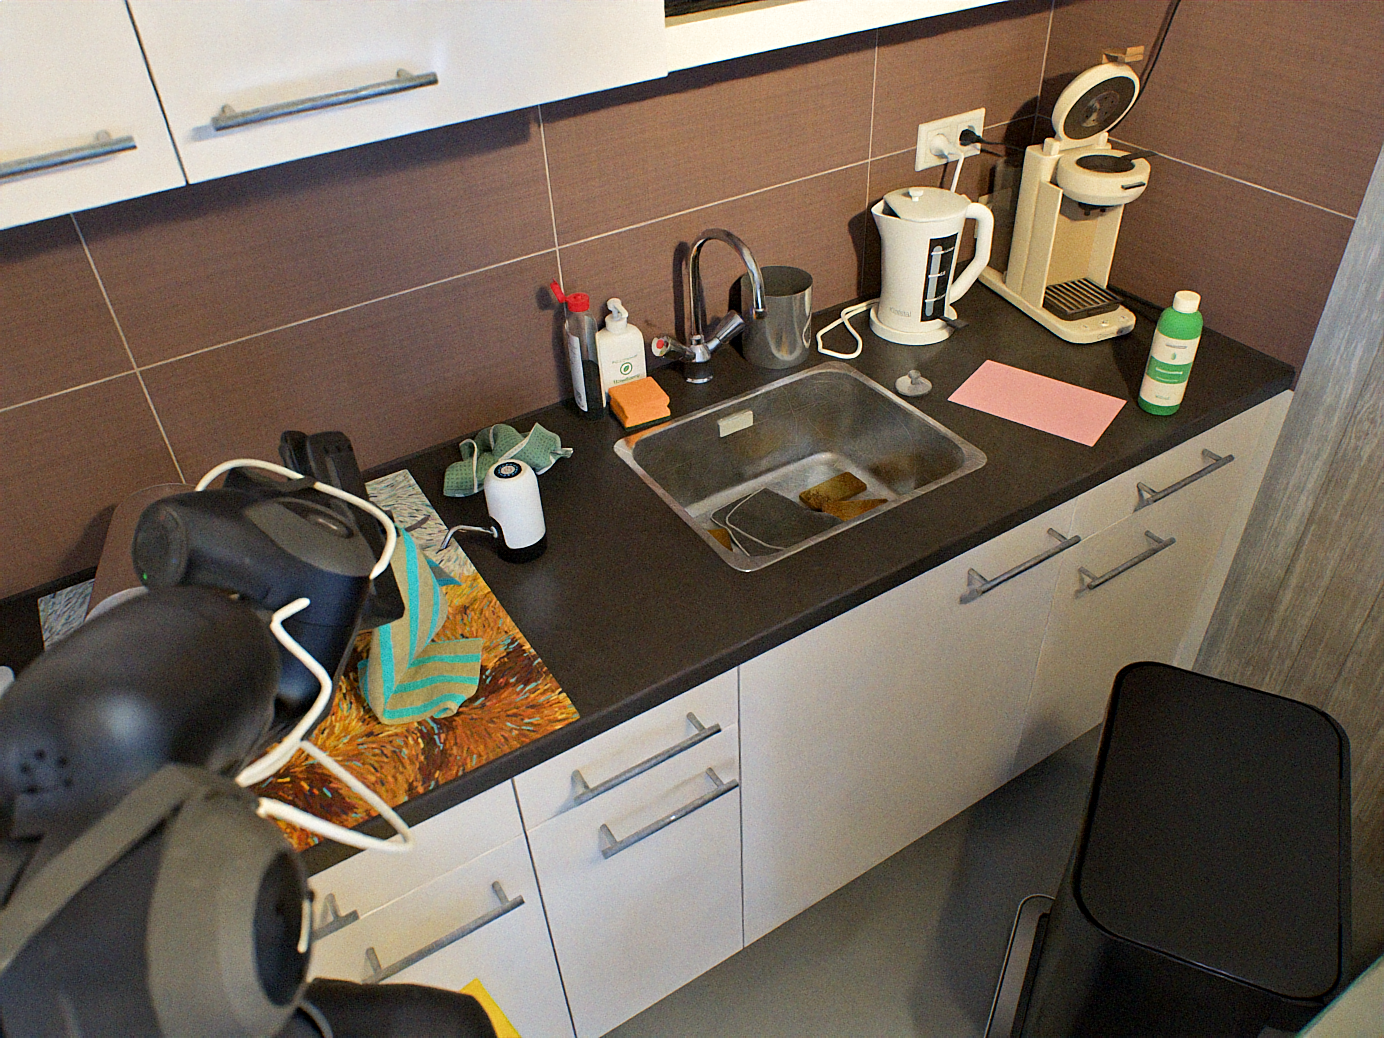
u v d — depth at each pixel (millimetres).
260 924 442
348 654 842
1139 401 1586
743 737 1373
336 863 1053
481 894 1245
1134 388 1636
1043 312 1795
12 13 771
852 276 1882
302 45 892
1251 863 1198
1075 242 1804
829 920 1863
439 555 1387
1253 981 1087
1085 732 2170
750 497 1714
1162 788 1288
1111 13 1708
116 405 1304
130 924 425
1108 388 1639
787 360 1722
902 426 1638
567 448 1568
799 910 1745
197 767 495
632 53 1059
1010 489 1444
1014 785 2074
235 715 554
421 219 1394
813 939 1836
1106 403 1602
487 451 1551
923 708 1605
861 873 1802
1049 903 1811
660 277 1655
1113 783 1297
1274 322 1659
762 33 1229
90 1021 417
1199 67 1611
